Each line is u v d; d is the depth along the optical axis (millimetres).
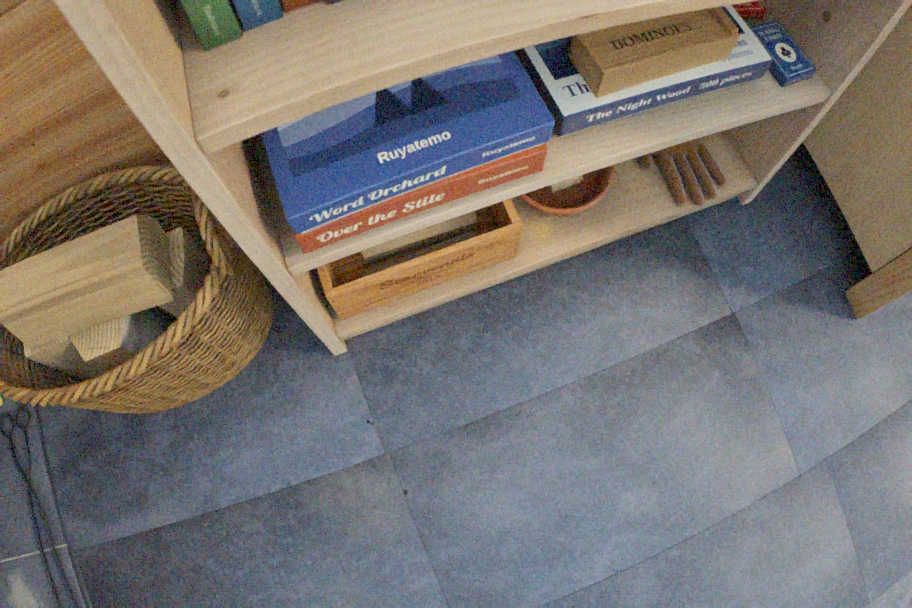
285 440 927
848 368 956
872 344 968
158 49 339
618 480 909
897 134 735
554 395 949
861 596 832
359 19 411
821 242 1027
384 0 416
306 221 551
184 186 736
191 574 858
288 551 875
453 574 868
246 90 393
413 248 910
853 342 970
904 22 625
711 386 951
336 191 543
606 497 902
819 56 694
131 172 727
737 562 865
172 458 914
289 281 644
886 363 957
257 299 869
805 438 922
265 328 942
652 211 947
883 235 845
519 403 946
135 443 919
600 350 969
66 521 873
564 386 953
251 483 906
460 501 902
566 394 949
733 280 1004
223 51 405
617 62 596
